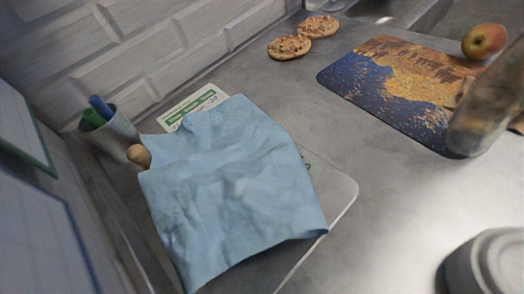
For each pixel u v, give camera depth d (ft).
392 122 1.332
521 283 0.674
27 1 1.175
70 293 0.464
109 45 1.485
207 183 1.103
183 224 1.010
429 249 0.938
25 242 0.466
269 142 1.316
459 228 0.961
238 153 1.310
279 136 1.330
